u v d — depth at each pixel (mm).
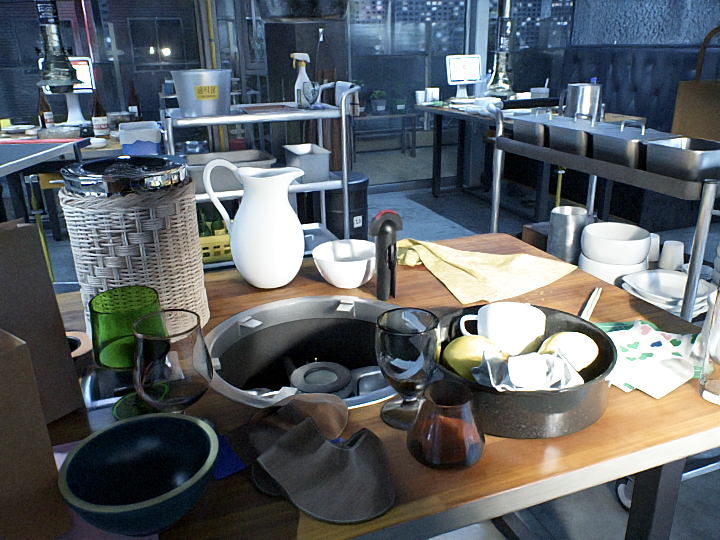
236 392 829
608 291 1142
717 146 1349
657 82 4064
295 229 1147
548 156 1655
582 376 783
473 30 4724
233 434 740
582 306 1080
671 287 1530
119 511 530
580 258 1655
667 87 3991
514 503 654
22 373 534
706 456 1791
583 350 784
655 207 3772
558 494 676
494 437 730
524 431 715
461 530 1540
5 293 704
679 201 3828
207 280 1235
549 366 713
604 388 737
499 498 643
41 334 745
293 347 1148
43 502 573
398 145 6911
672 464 978
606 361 809
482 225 4060
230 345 1036
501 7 4185
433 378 784
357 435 647
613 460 691
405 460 693
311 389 949
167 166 976
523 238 1974
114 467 642
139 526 549
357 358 1159
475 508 635
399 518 609
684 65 3862
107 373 905
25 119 3594
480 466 681
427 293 1149
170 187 922
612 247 1554
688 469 1522
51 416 774
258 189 1108
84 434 751
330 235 3210
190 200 968
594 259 1602
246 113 2850
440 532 628
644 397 804
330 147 3673
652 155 1362
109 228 891
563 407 706
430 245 1325
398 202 4683
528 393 691
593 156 1548
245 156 3044
